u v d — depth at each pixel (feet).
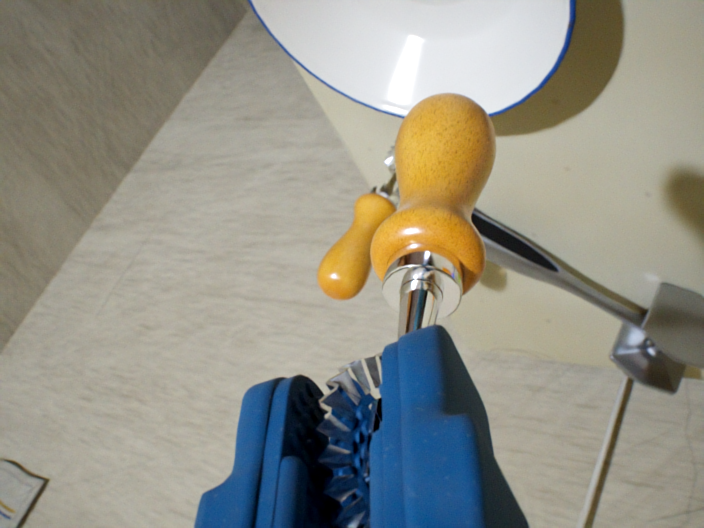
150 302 3.768
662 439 2.229
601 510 2.178
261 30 5.157
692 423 2.217
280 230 3.668
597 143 1.466
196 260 3.817
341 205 3.583
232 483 0.391
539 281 1.925
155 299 3.765
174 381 3.329
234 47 5.175
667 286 1.699
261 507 0.373
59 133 4.297
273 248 3.605
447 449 0.347
